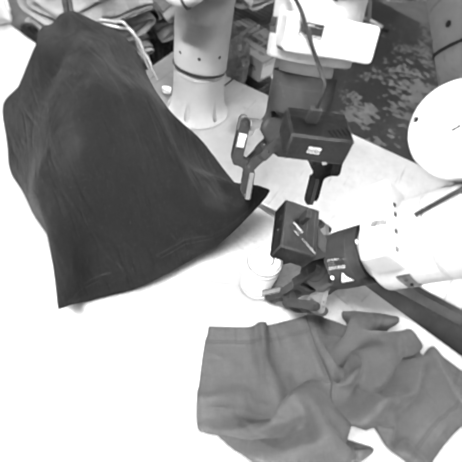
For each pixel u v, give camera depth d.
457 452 0.541
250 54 1.950
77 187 0.515
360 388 0.573
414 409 0.561
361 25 0.413
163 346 0.580
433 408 0.561
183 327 0.599
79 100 0.532
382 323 0.603
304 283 0.580
